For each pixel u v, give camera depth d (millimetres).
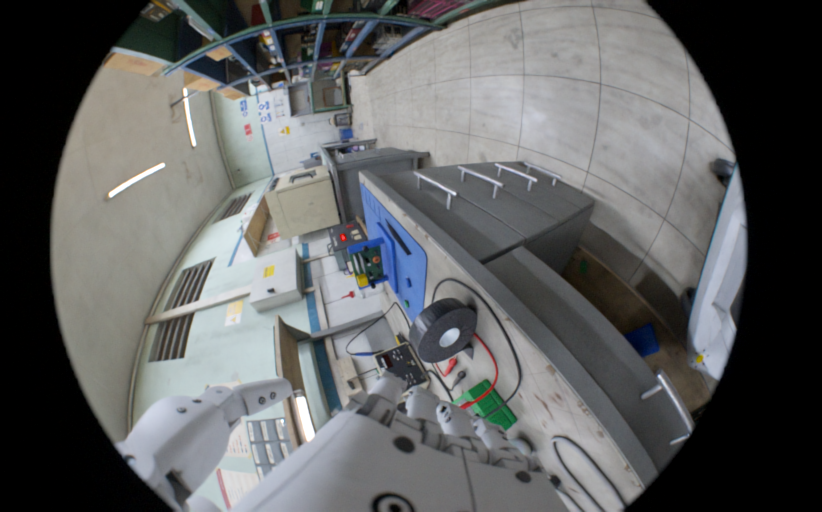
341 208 1564
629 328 343
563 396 102
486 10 478
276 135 3465
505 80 701
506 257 259
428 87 1273
